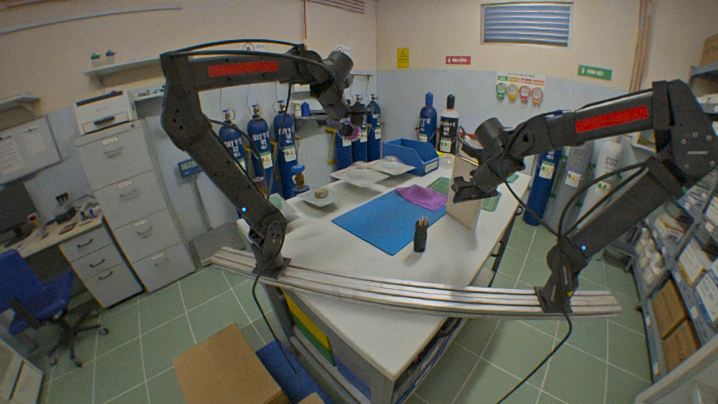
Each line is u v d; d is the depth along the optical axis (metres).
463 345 1.173
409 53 2.789
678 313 0.669
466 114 2.612
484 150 0.435
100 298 1.100
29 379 0.449
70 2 0.654
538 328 1.184
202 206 2.068
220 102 1.882
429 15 2.360
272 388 0.666
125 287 1.255
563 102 1.781
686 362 0.382
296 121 2.608
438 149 2.826
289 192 2.640
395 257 0.577
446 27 2.298
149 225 1.320
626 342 0.906
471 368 1.037
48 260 0.989
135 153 1.127
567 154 1.933
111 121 0.953
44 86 0.745
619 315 1.095
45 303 0.646
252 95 2.146
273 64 0.342
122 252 1.258
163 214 1.387
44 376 0.566
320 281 0.467
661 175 0.166
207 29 1.554
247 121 2.213
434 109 2.726
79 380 0.662
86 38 0.860
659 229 1.120
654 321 0.844
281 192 2.822
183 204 1.964
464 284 0.482
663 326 0.754
